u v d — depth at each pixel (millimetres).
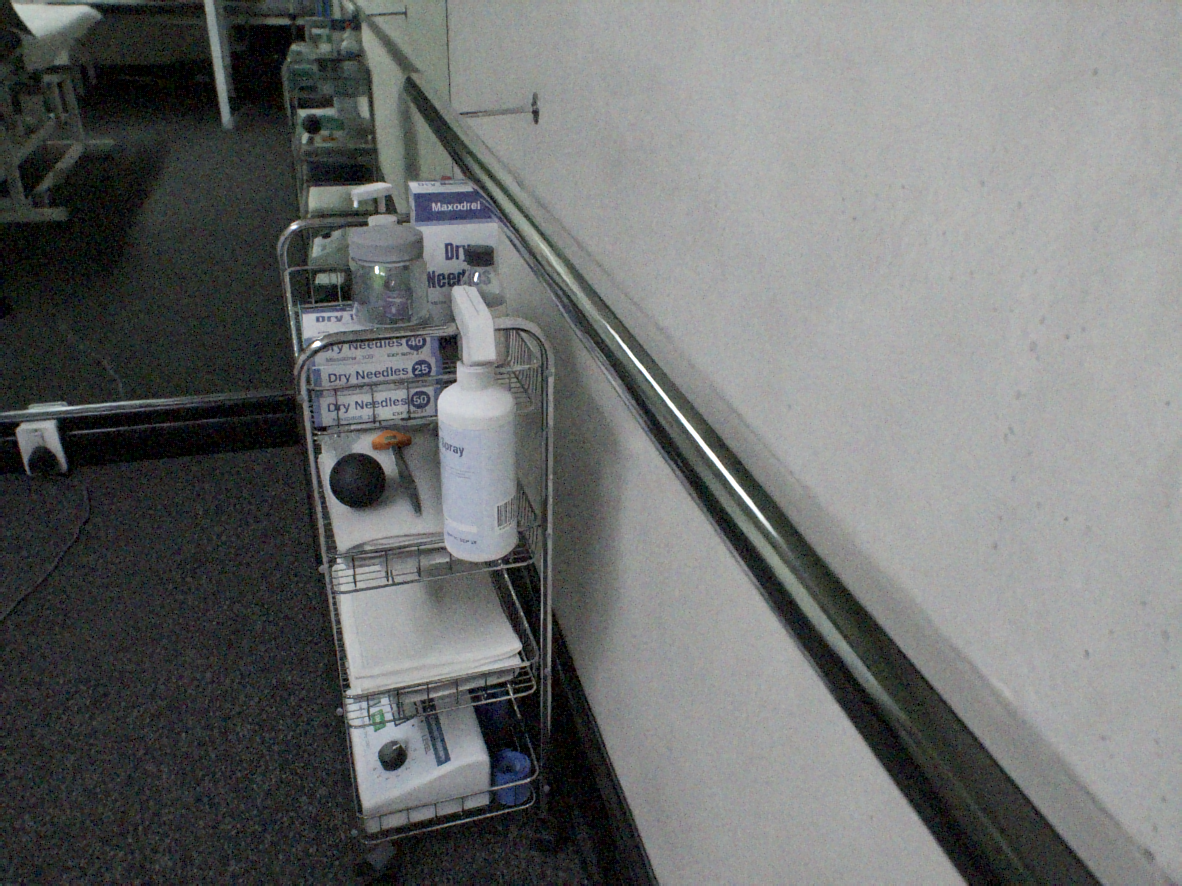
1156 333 362
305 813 1346
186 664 1611
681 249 828
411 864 1276
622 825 1173
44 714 1504
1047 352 418
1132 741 394
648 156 885
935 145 478
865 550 582
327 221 1231
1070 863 220
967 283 465
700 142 764
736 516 364
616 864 1178
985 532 471
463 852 1295
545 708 1166
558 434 1370
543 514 1040
